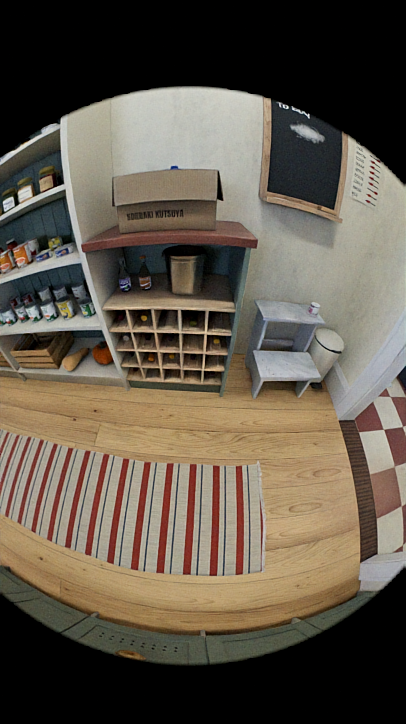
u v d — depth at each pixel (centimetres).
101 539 70.6
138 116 35.9
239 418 115.0
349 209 59.5
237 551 68.8
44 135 21.1
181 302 81.9
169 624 43.5
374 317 79.9
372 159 27.2
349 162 37.6
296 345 124.4
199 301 82.4
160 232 56.9
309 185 56.4
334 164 42.1
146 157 55.7
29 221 71.8
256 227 80.8
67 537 68.3
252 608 48.0
